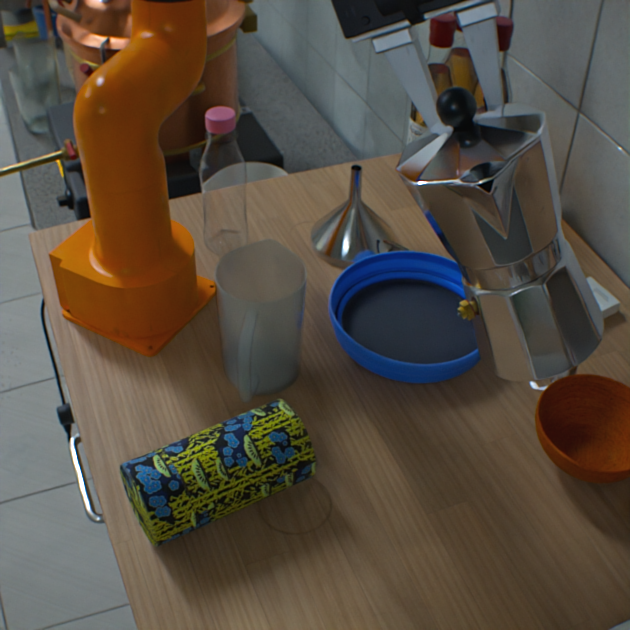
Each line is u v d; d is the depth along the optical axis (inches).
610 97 36.69
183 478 27.69
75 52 52.65
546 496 30.47
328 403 33.62
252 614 27.49
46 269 39.38
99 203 32.22
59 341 36.11
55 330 36.57
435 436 32.45
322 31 65.90
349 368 34.89
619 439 31.44
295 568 28.65
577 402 32.14
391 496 30.60
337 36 63.45
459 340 35.72
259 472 28.52
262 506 30.37
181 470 27.79
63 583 67.26
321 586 28.17
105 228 33.02
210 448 28.32
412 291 37.83
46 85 73.21
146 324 35.39
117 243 33.36
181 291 35.29
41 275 39.09
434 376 33.87
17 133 67.55
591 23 36.22
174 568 28.67
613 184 38.43
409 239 40.62
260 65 74.81
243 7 53.52
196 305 37.17
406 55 22.94
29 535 70.34
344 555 28.97
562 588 27.88
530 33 40.91
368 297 37.60
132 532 29.65
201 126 55.39
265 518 30.03
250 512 30.20
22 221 100.01
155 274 34.37
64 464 75.40
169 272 34.45
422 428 32.72
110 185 31.33
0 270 93.83
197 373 34.77
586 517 29.80
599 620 27.00
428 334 35.87
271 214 42.01
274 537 29.49
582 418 32.16
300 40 70.93
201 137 55.98
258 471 28.49
